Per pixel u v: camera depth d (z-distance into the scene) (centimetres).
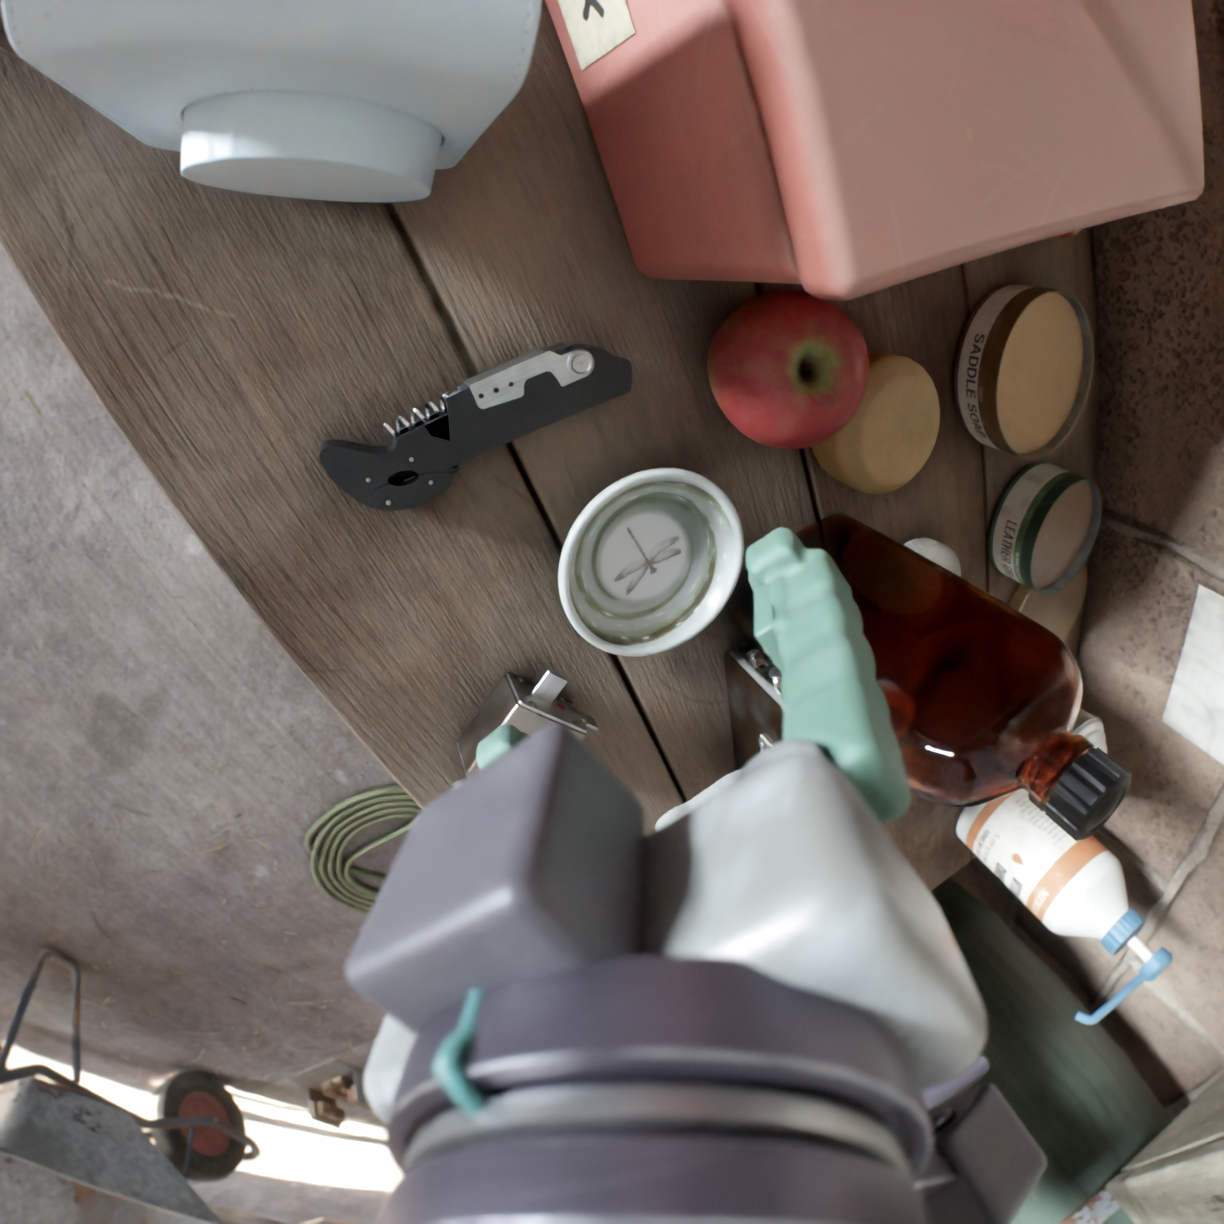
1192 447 33.4
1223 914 44.8
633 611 32.9
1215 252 24.9
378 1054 8.7
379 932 7.2
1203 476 33.5
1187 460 34.3
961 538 40.2
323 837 142.5
